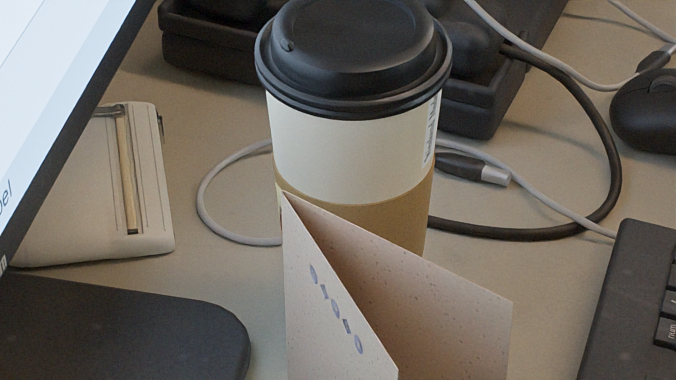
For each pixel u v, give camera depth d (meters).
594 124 0.879
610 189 0.854
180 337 0.759
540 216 0.845
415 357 0.646
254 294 0.802
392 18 0.688
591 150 0.888
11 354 0.751
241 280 0.810
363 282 0.642
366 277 0.639
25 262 0.811
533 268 0.815
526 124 0.906
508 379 0.757
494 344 0.612
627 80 0.921
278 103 0.681
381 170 0.687
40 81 0.661
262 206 0.853
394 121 0.670
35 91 0.657
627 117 0.878
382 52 0.669
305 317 0.658
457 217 0.845
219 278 0.811
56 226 0.819
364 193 0.693
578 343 0.774
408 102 0.665
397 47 0.672
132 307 0.775
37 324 0.766
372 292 0.642
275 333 0.781
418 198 0.713
